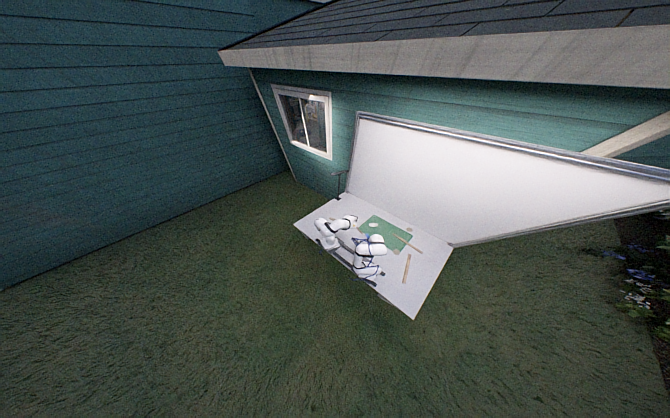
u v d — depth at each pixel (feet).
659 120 1.255
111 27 3.233
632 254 5.003
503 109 1.784
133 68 3.744
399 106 2.456
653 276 4.517
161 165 5.471
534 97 1.575
